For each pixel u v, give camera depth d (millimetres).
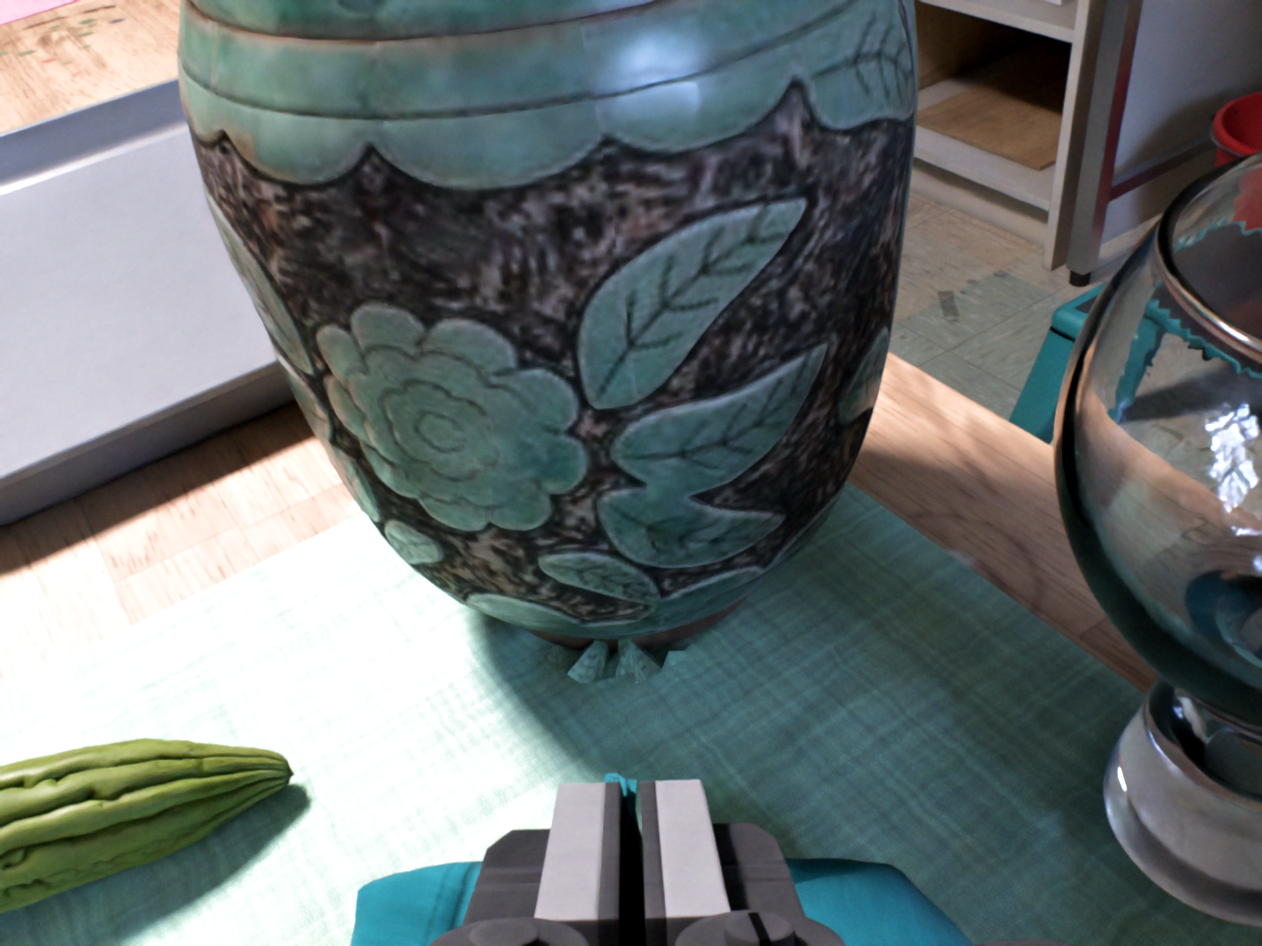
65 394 481
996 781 286
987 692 308
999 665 314
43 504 417
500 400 229
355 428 254
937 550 350
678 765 302
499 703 326
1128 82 1561
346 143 201
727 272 216
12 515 412
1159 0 1616
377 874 288
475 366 223
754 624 337
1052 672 310
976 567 344
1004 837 275
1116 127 1597
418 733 321
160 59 823
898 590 340
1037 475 372
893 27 224
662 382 228
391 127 197
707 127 200
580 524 254
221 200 236
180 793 287
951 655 319
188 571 389
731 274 217
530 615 289
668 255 209
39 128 665
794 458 263
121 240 590
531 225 203
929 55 2083
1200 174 1906
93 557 401
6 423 469
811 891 238
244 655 353
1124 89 1564
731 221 210
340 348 235
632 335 218
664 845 102
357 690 336
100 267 569
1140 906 257
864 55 216
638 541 259
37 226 617
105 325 523
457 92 193
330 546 388
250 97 211
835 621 334
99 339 513
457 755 314
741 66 199
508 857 111
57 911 292
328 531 394
